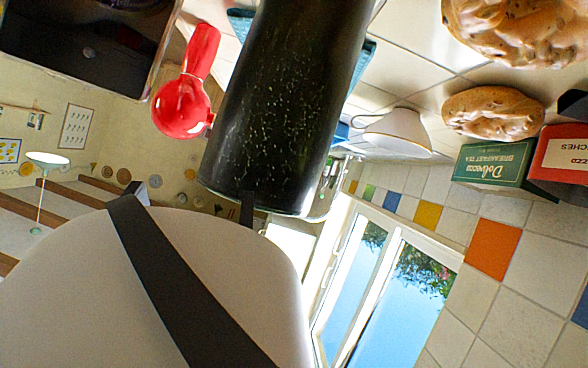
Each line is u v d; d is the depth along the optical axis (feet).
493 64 0.527
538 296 0.916
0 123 7.157
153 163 13.668
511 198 1.204
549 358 0.793
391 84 0.868
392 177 2.690
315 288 4.829
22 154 8.375
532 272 0.977
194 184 13.962
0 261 4.418
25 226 6.481
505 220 1.202
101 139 13.105
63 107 9.727
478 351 1.086
